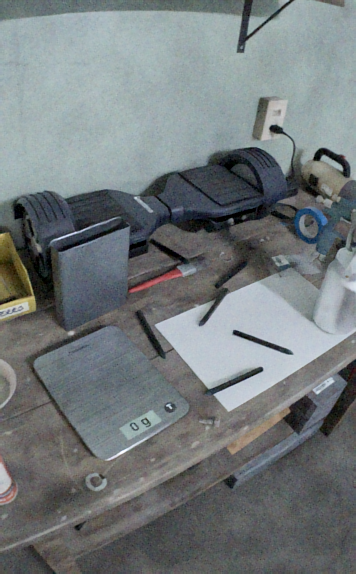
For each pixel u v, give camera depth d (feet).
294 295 3.002
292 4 3.091
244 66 3.264
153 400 2.190
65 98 2.609
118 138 3.045
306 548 3.905
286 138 4.103
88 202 2.905
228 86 3.308
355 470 4.688
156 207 3.018
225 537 3.994
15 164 2.687
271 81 3.528
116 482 1.874
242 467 4.345
